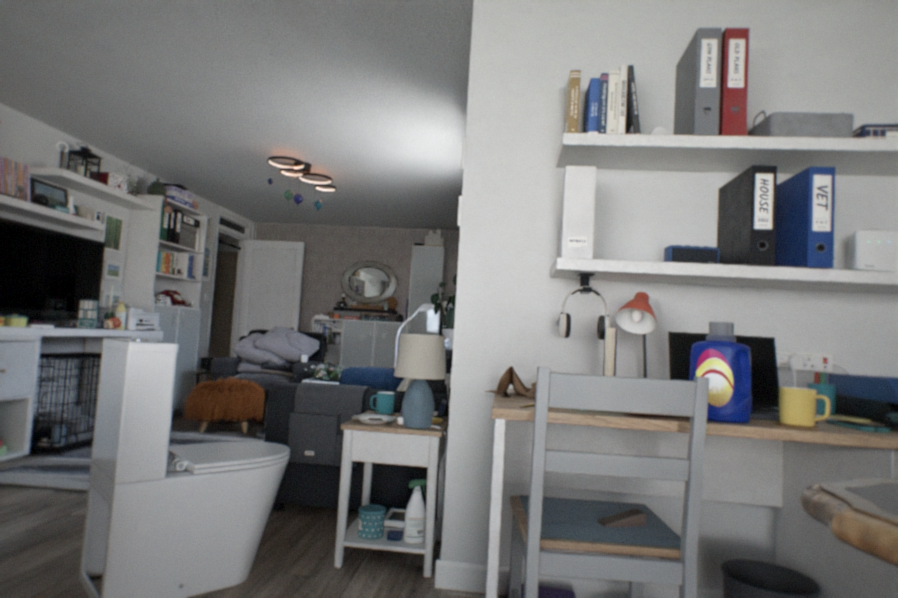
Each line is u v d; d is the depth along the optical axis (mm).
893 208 2069
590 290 1947
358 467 2802
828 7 2142
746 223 1864
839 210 2087
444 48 2753
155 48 2936
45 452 3850
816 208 1815
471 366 2183
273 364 5560
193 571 1953
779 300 2086
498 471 1509
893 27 2113
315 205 6407
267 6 2487
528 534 1342
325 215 6933
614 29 2218
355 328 7134
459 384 2182
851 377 1858
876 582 1465
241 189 5863
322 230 7583
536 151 2215
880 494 682
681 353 1898
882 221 2069
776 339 2077
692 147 1894
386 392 2658
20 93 3658
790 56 2143
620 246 2157
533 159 2214
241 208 6820
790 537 1897
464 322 2197
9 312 3761
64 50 3024
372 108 3540
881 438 1402
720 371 1502
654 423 1458
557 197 2195
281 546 2435
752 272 1843
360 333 7123
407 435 2260
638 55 2201
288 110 3656
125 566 1818
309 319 7516
